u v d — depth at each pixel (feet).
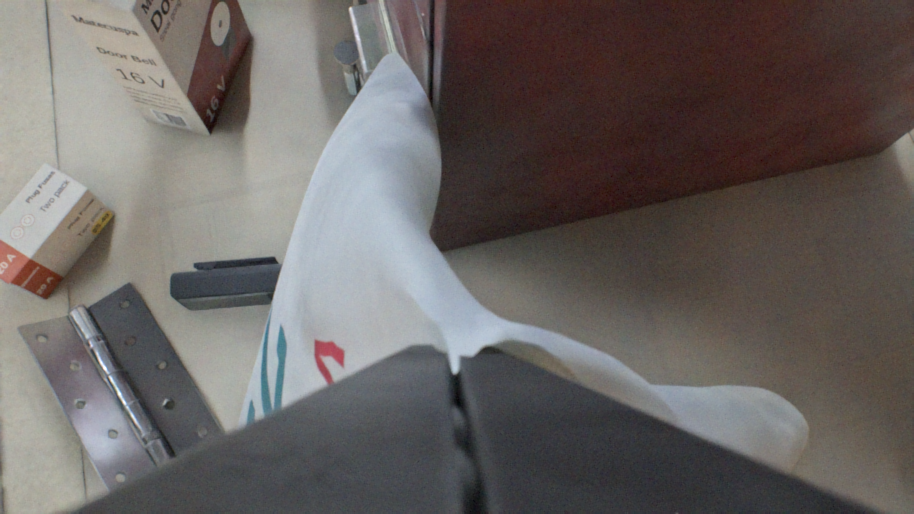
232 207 1.662
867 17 1.043
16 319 1.559
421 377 0.231
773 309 1.620
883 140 1.655
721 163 1.524
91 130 1.716
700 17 0.930
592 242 1.660
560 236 1.662
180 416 1.495
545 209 1.528
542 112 1.082
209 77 1.630
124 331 1.549
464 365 0.258
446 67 0.896
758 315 1.614
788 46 1.072
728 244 1.668
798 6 0.964
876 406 1.555
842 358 1.588
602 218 1.680
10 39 1.789
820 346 1.595
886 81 1.305
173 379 1.520
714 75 1.105
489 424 0.165
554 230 1.667
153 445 1.446
